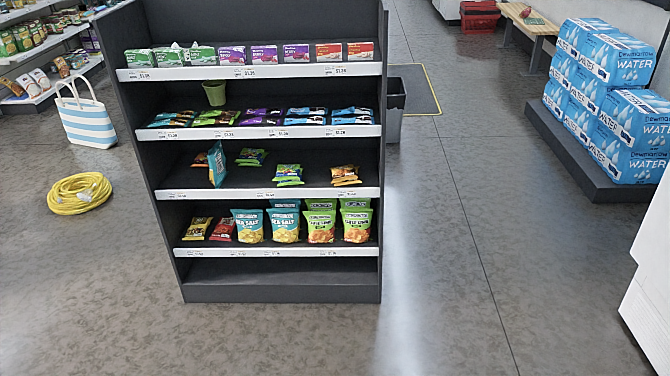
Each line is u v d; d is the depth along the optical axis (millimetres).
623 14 3078
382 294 2029
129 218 2595
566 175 2785
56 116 3894
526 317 1889
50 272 2241
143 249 2359
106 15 1404
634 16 2956
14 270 2264
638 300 1725
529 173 2821
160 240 2416
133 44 1571
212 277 1996
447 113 3616
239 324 1920
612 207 2495
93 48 5032
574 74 2962
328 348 1801
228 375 1717
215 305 2015
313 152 1935
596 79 2666
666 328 1575
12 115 3953
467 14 5350
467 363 1718
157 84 1755
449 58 4768
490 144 3156
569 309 1914
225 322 1932
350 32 1668
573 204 2533
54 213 2669
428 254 2237
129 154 3253
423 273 2129
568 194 2615
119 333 1906
